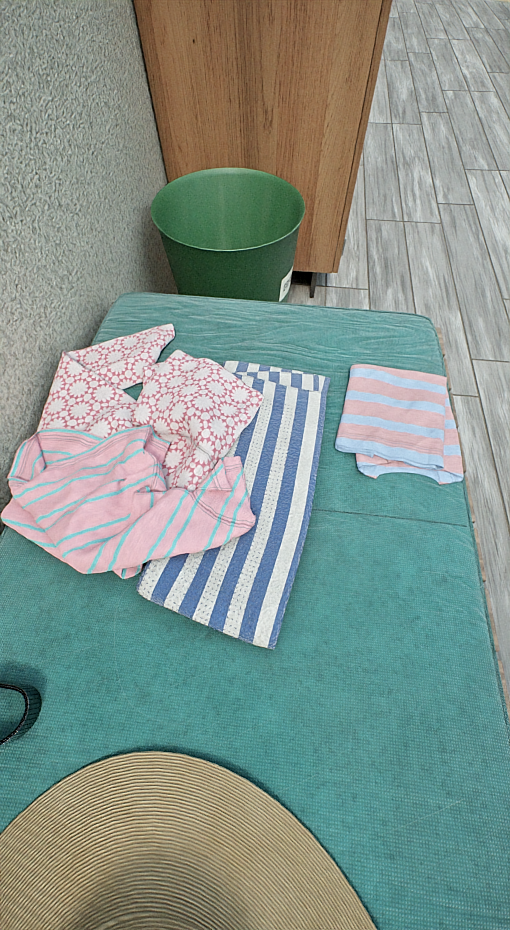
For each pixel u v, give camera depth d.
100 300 0.707
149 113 0.847
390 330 0.614
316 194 0.965
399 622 0.393
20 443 0.529
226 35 0.749
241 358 0.580
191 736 0.345
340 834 0.313
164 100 0.843
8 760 0.336
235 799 0.318
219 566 0.401
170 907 0.285
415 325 0.622
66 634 0.387
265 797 0.319
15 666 0.371
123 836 0.305
